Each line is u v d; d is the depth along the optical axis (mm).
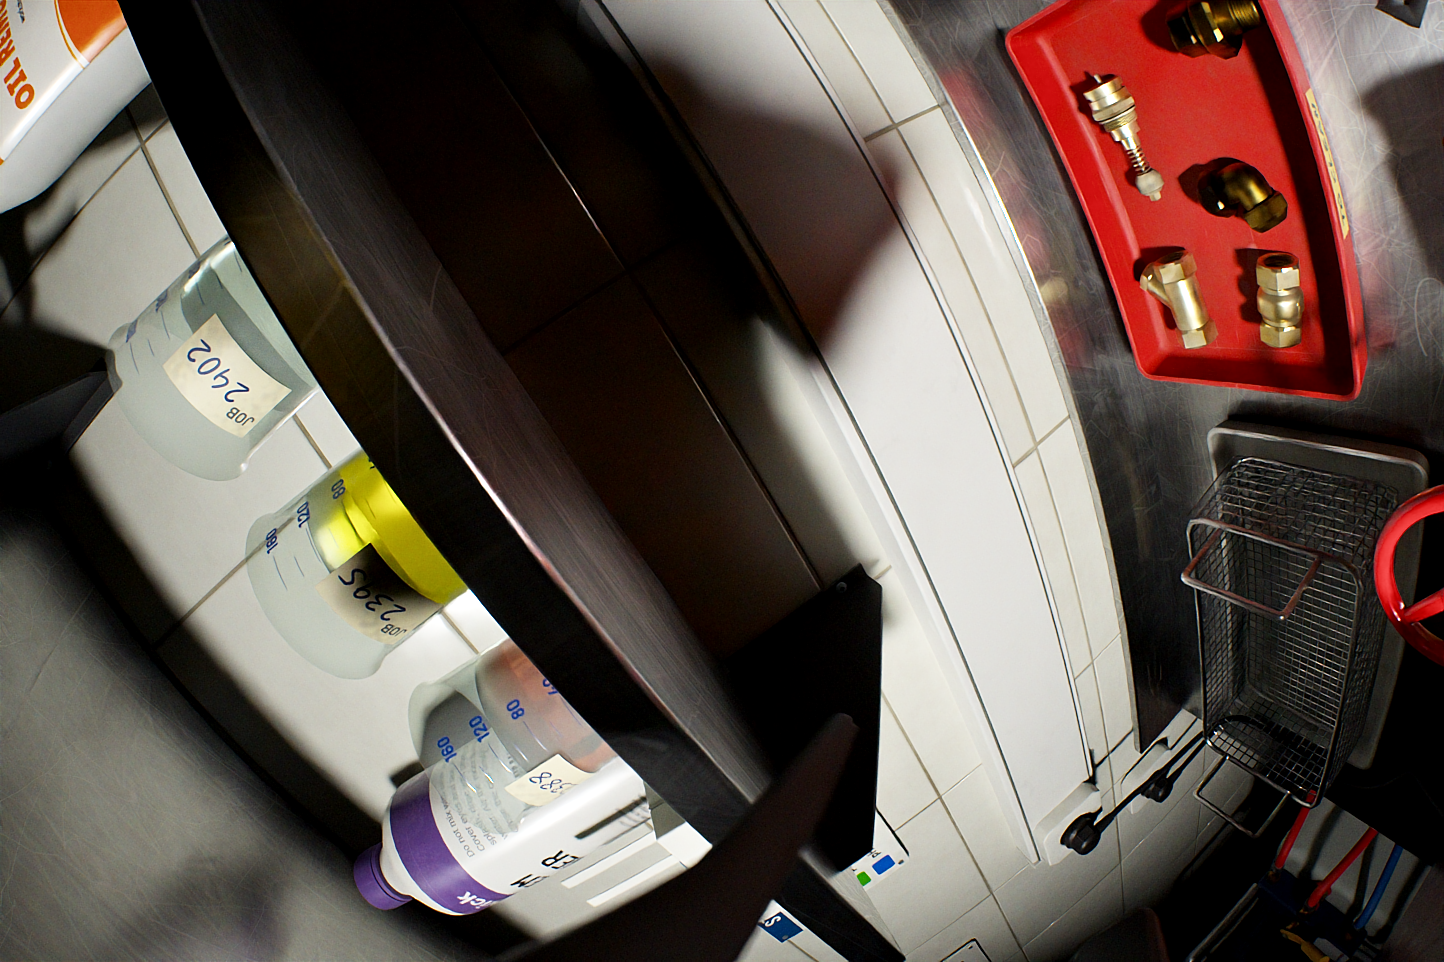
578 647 122
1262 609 215
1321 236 181
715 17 243
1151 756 535
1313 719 314
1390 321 164
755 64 253
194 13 70
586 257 291
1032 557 365
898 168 317
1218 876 872
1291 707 339
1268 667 345
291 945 231
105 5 93
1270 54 150
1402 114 105
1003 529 352
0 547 184
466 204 269
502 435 155
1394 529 129
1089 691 474
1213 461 325
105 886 151
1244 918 583
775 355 326
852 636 324
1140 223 297
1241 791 727
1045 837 440
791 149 268
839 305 293
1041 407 382
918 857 467
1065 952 664
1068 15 237
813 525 356
